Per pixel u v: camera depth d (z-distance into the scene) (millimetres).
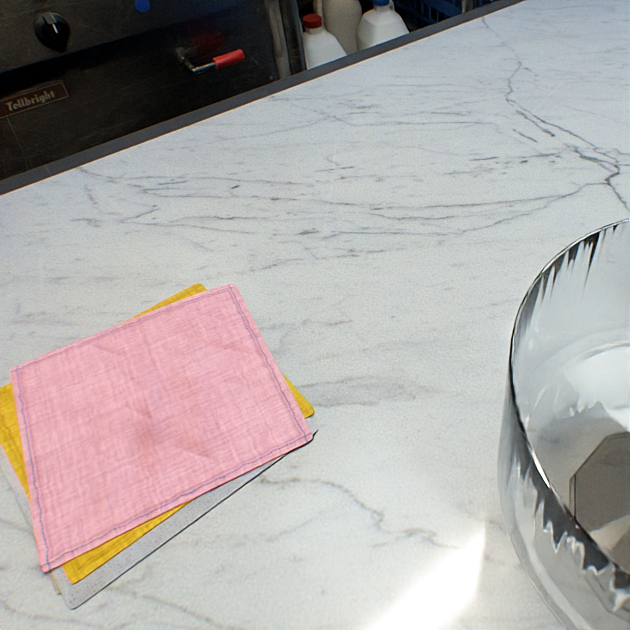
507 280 557
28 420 446
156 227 594
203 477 420
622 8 951
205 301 526
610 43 872
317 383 479
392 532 402
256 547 394
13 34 1065
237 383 472
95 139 1297
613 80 802
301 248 579
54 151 1257
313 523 405
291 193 633
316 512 410
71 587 374
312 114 733
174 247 576
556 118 739
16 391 463
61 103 1216
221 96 1429
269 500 415
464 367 492
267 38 1423
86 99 1241
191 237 586
